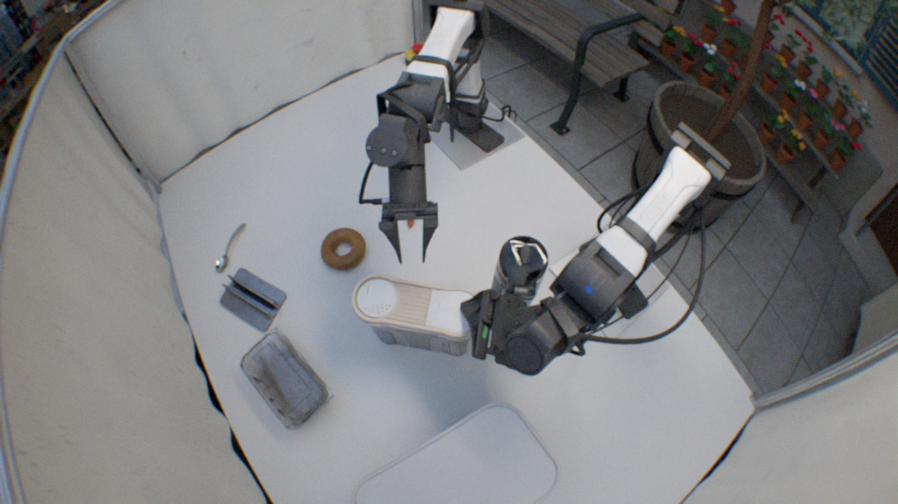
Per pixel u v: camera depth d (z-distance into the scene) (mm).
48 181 398
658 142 1481
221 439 659
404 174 590
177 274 882
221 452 628
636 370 775
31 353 231
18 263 263
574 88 1850
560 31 1855
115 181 716
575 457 695
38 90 353
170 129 937
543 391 763
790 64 1637
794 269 1676
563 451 702
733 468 579
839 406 366
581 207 970
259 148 1074
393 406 751
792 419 506
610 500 644
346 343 812
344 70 1210
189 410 586
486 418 587
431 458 557
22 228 287
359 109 1136
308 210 968
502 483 536
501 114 1109
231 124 1093
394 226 610
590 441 709
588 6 2845
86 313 412
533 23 1897
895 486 132
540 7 1991
